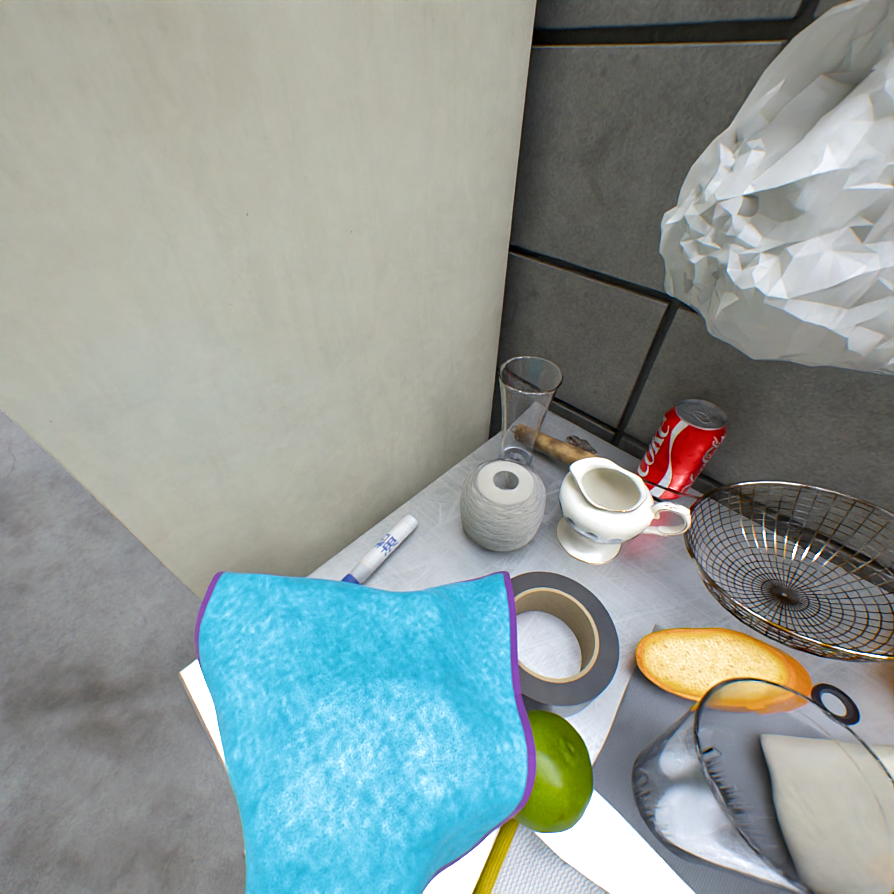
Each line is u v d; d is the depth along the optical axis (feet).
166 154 0.847
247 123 0.912
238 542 1.553
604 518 1.290
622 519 1.284
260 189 0.993
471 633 1.152
